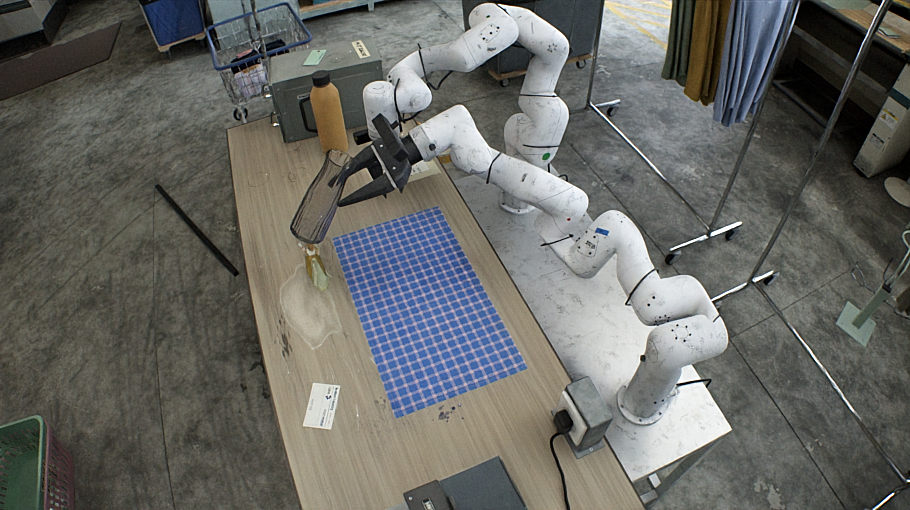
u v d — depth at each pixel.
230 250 2.586
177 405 2.032
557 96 1.332
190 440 1.934
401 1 4.462
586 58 3.528
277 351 1.154
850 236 2.587
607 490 0.944
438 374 1.114
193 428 1.969
